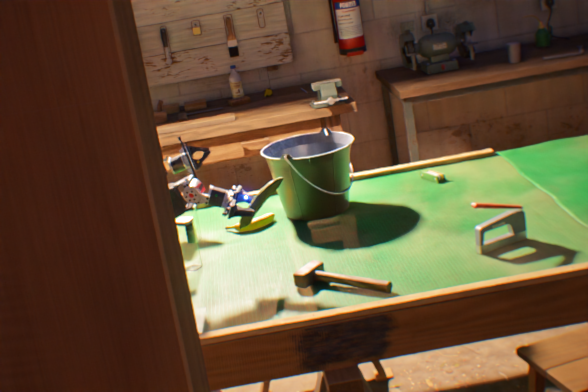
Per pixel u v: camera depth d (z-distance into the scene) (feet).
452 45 15.640
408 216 9.706
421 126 17.150
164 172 1.643
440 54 15.710
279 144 10.639
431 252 8.648
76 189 1.358
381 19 16.635
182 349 1.431
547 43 16.319
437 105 17.073
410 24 16.688
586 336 8.839
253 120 14.545
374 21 16.636
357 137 17.126
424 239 8.997
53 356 1.418
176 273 1.523
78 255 1.382
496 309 7.619
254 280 8.725
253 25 16.376
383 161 17.266
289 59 16.557
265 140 14.611
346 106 14.580
